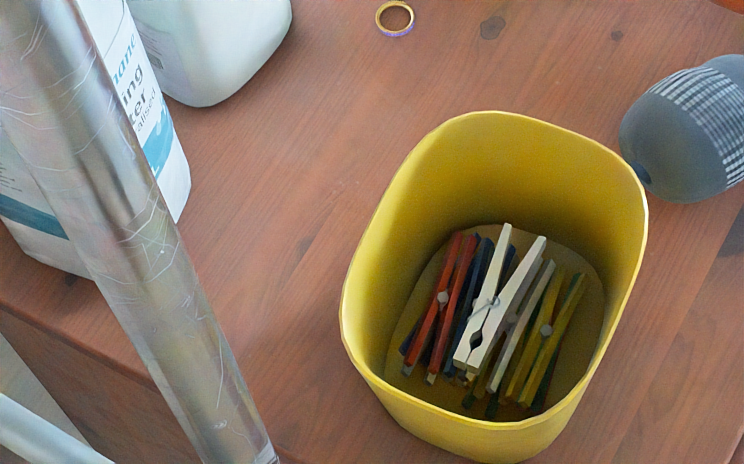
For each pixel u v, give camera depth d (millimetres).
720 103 719
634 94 788
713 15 806
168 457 957
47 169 279
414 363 719
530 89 794
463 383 700
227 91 797
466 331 685
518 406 705
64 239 717
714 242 747
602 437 707
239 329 745
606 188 687
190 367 374
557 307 733
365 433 716
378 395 665
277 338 742
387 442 714
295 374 732
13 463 1028
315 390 728
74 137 269
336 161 784
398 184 675
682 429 705
